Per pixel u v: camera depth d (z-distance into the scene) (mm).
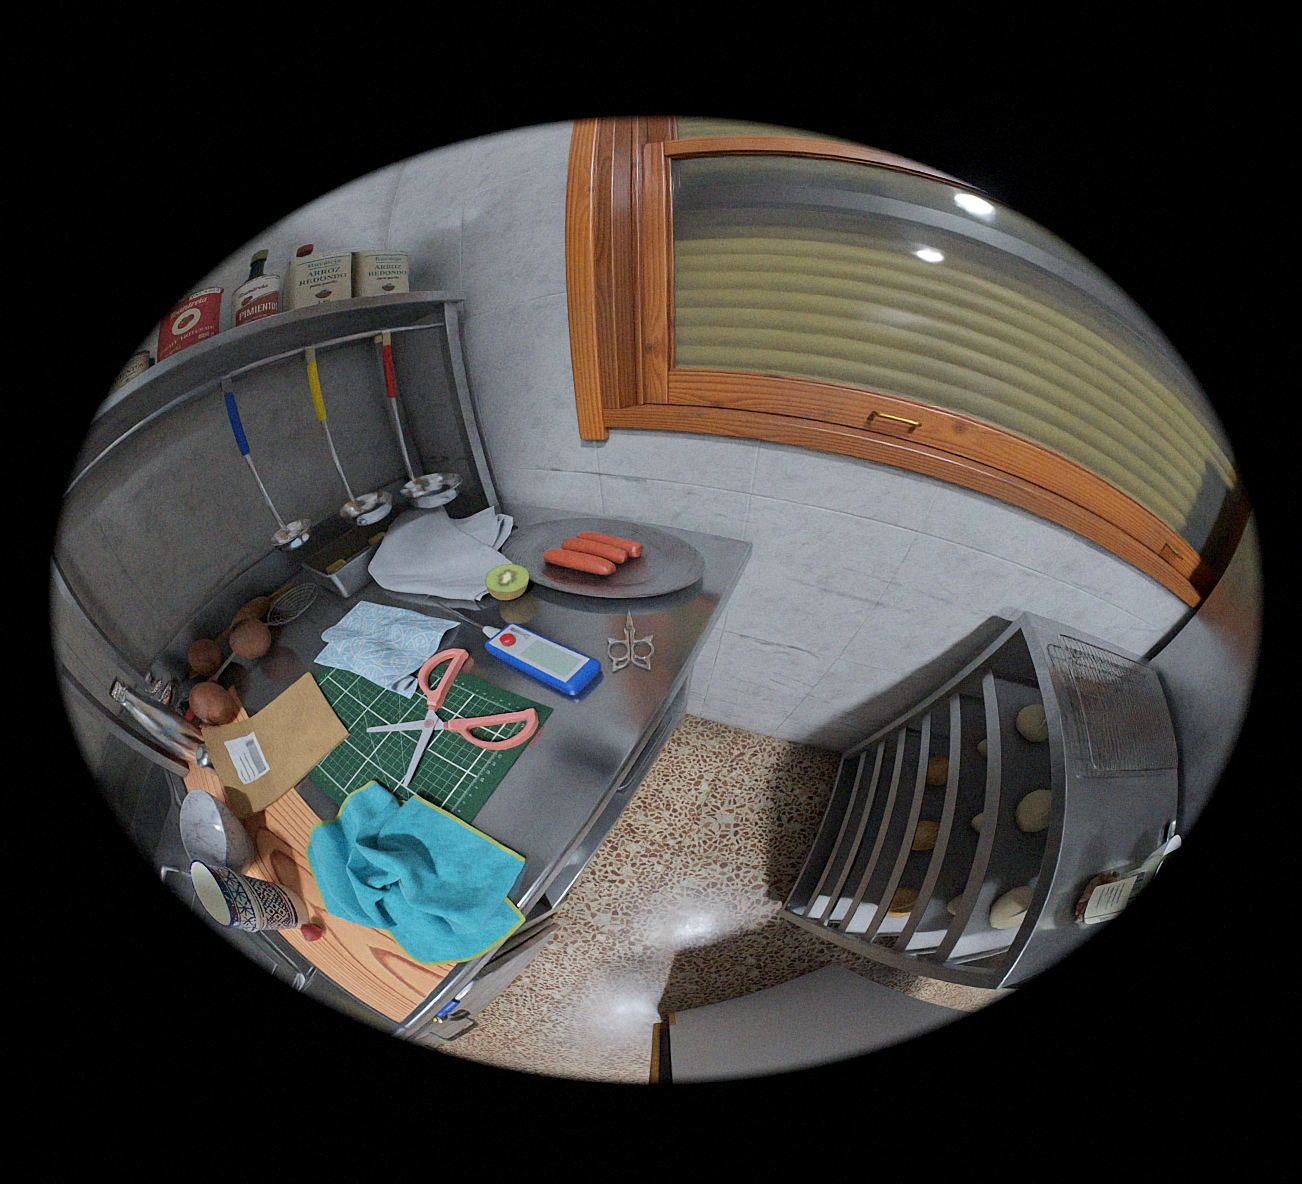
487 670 338
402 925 103
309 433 416
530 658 325
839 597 571
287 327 134
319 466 475
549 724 291
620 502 601
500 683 325
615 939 525
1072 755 177
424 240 200
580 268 260
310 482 473
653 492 559
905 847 378
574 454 553
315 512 512
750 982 354
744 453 448
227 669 294
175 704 184
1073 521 262
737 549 511
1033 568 355
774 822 846
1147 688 192
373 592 443
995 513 340
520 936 343
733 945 495
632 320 359
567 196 132
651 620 396
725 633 767
